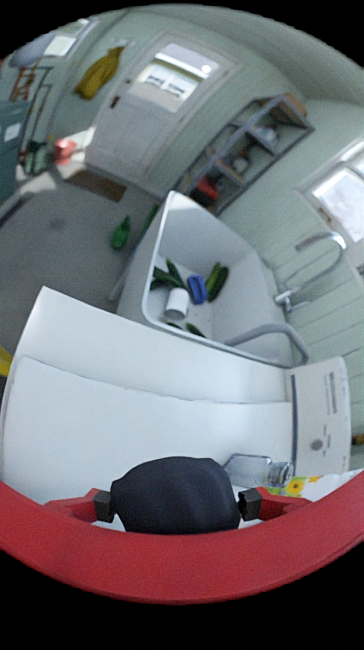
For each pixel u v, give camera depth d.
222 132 1.396
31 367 0.138
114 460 0.139
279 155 0.996
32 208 1.138
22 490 0.067
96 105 1.110
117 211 1.680
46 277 1.043
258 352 0.626
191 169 1.862
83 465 0.120
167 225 0.767
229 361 0.324
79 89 0.769
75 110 1.106
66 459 0.115
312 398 0.335
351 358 0.404
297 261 0.730
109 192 1.736
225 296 0.899
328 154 0.609
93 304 1.172
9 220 0.978
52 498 0.080
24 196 1.116
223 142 1.522
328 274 0.527
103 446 0.142
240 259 0.888
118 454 0.145
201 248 0.859
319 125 0.651
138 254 0.700
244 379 0.326
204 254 0.887
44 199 1.238
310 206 0.716
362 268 0.452
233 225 1.307
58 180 1.410
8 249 0.922
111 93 0.998
